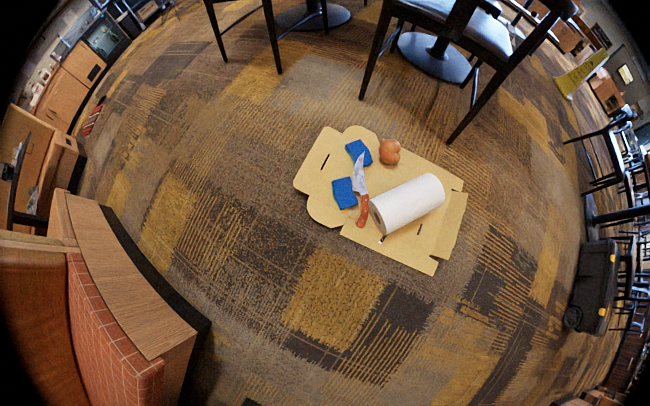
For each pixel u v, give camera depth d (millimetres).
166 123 750
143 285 477
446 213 660
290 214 674
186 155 716
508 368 548
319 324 617
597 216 586
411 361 588
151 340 314
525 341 569
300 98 749
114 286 345
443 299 626
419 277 640
